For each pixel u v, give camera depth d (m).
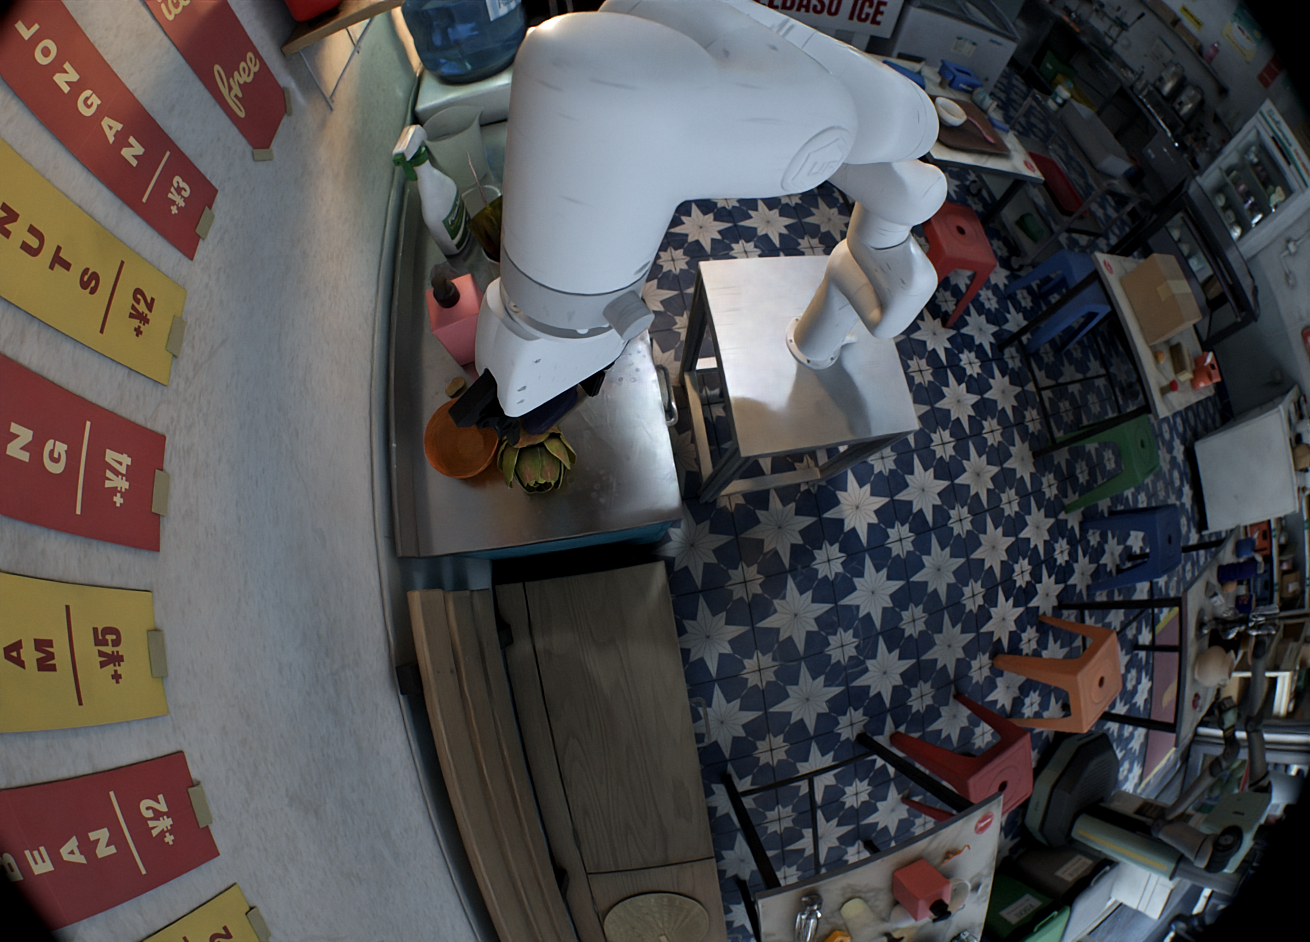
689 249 1.797
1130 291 0.907
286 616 0.366
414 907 0.348
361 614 0.509
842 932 0.550
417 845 0.427
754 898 1.156
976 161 1.045
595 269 0.187
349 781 0.365
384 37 0.659
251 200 0.357
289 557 0.396
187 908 0.095
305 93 0.429
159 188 0.216
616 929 0.798
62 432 0.140
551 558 1.421
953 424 1.593
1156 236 1.119
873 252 0.558
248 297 0.367
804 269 1.001
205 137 0.262
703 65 0.122
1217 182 0.973
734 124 0.138
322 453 0.496
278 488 0.399
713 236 1.813
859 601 1.447
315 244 0.502
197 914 0.098
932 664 1.370
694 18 0.146
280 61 0.353
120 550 0.184
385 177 0.729
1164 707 1.115
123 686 0.150
